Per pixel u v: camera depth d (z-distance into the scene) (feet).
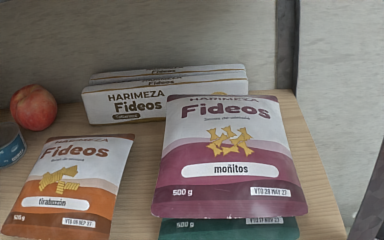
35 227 1.122
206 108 1.255
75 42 1.915
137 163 1.554
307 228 1.133
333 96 2.033
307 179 1.344
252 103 1.297
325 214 1.172
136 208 1.319
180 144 1.121
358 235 0.845
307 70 1.944
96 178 1.267
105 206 1.194
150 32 1.867
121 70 2.012
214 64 1.962
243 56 1.922
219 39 1.871
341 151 2.286
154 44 1.908
